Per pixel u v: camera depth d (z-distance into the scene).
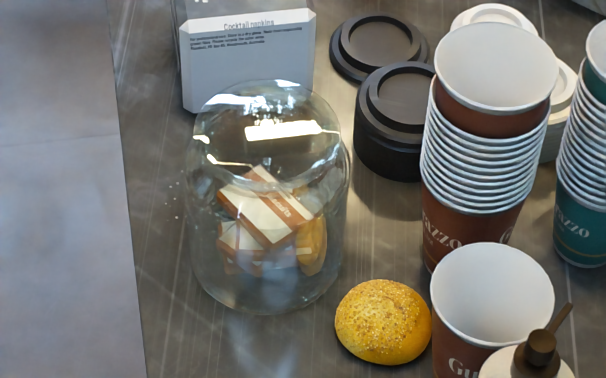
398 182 1.116
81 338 2.106
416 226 1.084
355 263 1.057
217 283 1.040
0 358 2.076
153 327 1.010
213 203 1.095
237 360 0.992
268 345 1.002
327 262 1.057
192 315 1.019
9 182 2.324
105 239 2.244
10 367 2.065
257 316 1.020
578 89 0.941
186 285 1.038
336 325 0.997
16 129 2.411
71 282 2.181
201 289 1.036
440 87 0.898
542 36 1.244
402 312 0.983
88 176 2.338
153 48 1.219
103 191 2.316
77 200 2.300
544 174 1.127
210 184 1.109
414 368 0.991
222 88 1.137
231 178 1.114
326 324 1.016
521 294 0.944
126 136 1.144
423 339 0.986
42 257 2.214
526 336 0.950
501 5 1.245
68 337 2.107
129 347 2.098
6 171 2.341
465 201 0.945
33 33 2.586
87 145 2.388
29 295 2.160
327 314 1.023
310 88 1.164
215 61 1.112
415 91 1.111
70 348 2.093
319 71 1.204
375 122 1.091
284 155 1.134
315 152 1.137
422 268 1.055
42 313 2.137
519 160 0.919
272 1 1.100
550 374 0.807
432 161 0.949
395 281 1.046
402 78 1.121
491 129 0.890
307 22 1.097
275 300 1.031
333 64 1.208
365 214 1.092
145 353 0.994
